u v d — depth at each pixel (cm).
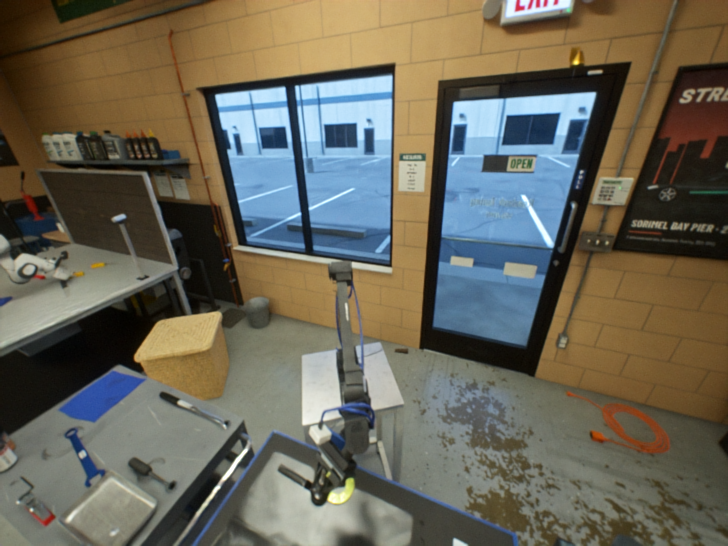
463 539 73.0
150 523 79.9
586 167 161.1
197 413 109.9
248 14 199.2
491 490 157.2
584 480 160.1
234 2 199.6
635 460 168.6
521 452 174.9
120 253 258.9
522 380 224.4
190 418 109.4
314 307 291.5
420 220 211.0
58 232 329.1
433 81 172.8
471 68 163.1
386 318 260.8
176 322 220.0
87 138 289.8
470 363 242.4
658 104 140.3
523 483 159.7
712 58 128.1
